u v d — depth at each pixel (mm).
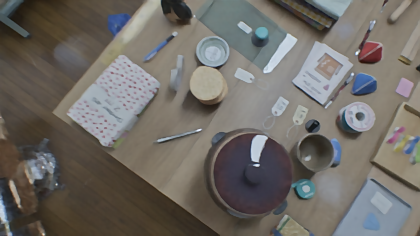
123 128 608
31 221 1441
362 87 655
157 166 643
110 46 704
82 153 1517
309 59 699
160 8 728
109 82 623
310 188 625
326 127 668
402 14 734
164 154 649
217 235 1439
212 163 457
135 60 697
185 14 678
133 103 614
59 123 1550
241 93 683
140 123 664
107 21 1684
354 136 664
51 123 1550
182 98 678
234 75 691
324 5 631
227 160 435
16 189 1216
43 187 1422
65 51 1640
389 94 687
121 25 1674
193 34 714
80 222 1443
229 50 706
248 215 445
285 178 431
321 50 699
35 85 1594
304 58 704
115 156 647
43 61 1625
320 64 689
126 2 1713
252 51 706
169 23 720
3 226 1139
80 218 1448
